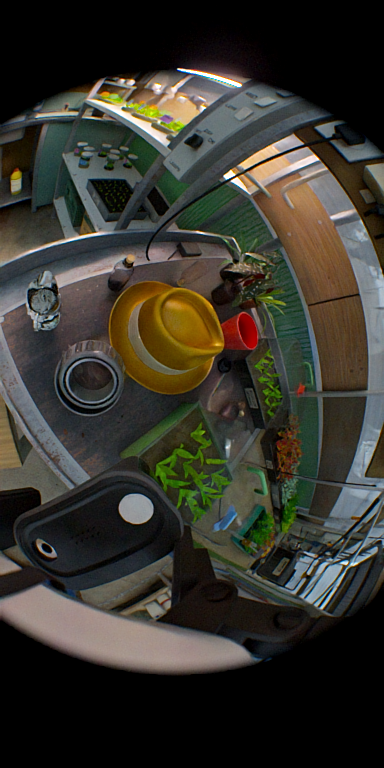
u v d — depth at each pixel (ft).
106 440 0.999
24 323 0.731
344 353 1.522
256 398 1.765
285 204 1.088
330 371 1.787
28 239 2.254
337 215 0.772
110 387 0.902
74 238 0.757
